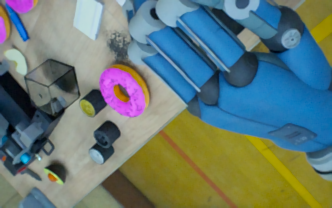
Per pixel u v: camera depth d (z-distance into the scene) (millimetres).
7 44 985
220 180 2190
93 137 983
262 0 325
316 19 1434
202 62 362
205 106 382
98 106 858
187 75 367
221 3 313
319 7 1403
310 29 1469
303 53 347
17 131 1042
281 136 414
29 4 804
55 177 1129
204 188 2301
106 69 786
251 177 2049
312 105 365
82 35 811
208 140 2078
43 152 1179
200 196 2360
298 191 1920
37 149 1003
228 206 2271
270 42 345
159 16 341
